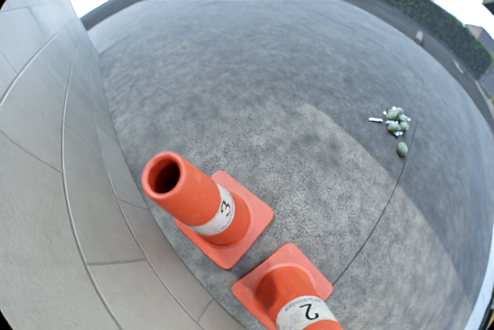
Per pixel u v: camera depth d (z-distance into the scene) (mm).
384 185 624
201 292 424
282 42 1109
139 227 417
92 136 444
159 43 1176
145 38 1281
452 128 829
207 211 235
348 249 519
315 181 638
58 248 115
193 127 746
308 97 835
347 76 947
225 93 839
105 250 219
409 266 448
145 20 1652
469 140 790
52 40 256
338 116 784
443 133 788
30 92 144
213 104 806
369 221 560
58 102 274
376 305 396
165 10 1794
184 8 1720
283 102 813
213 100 818
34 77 159
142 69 993
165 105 813
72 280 104
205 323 289
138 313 168
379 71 1031
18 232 56
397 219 552
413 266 443
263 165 667
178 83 889
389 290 417
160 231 537
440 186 603
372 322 361
